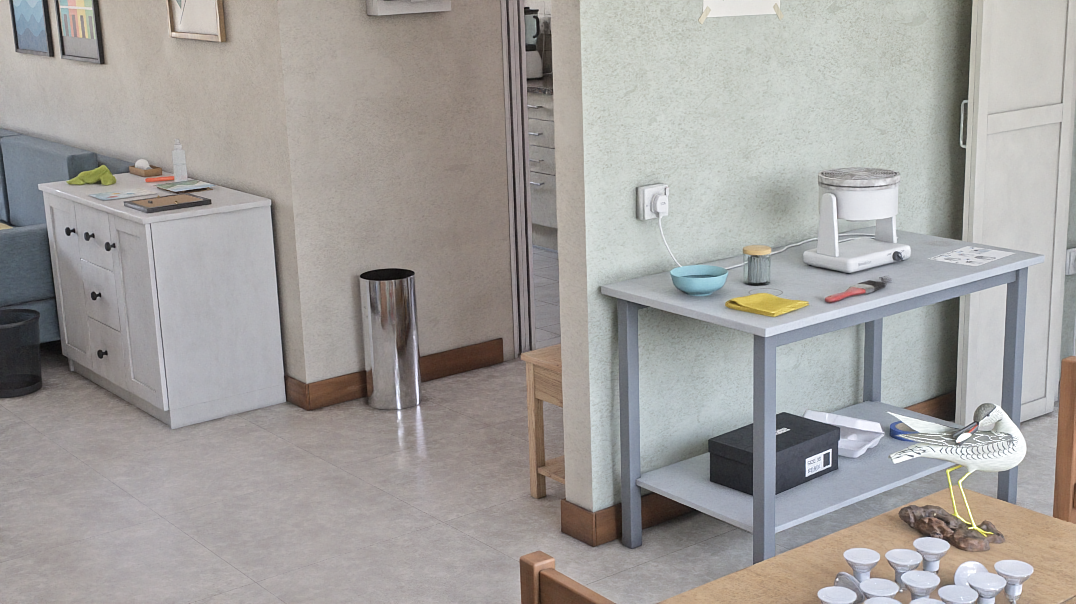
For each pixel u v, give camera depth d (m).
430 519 4.276
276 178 5.181
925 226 4.715
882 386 4.726
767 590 2.058
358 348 5.390
